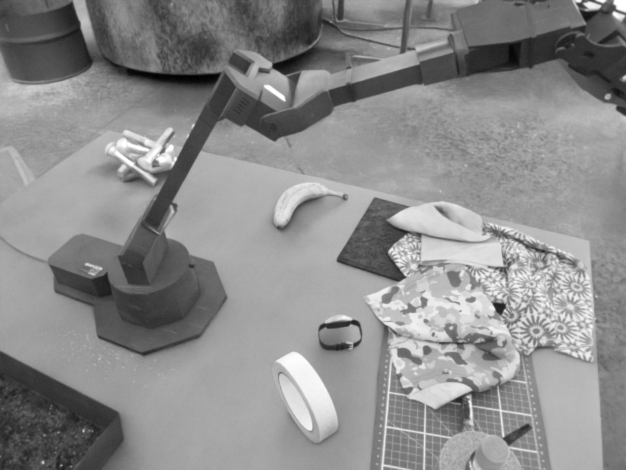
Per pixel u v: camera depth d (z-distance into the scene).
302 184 0.951
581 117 2.781
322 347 0.686
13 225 0.902
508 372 0.627
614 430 1.302
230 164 1.070
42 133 2.614
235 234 0.883
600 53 0.439
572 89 3.092
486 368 0.639
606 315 1.622
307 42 3.248
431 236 0.853
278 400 0.625
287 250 0.850
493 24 0.445
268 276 0.800
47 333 0.706
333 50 3.616
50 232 0.887
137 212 0.934
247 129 2.641
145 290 0.664
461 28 0.459
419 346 0.685
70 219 0.917
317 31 3.352
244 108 0.472
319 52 3.582
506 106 2.884
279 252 0.846
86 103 2.906
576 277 0.795
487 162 2.385
